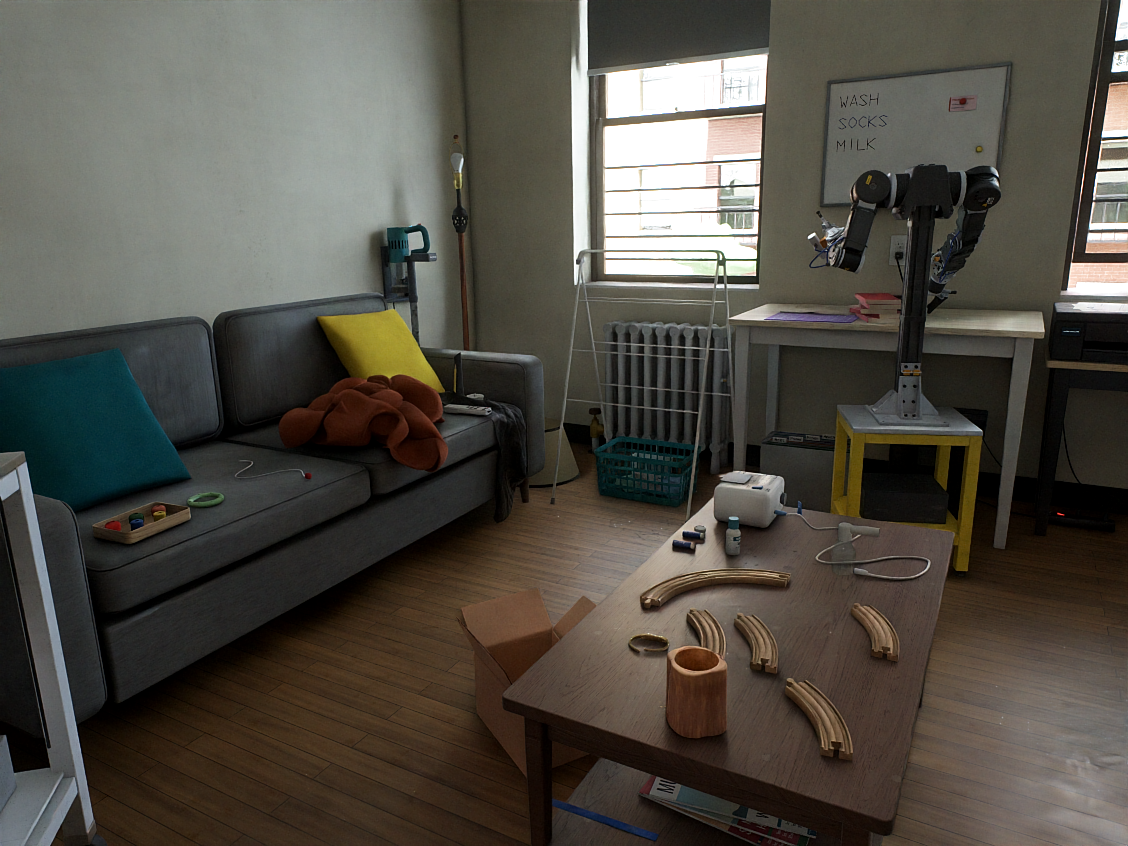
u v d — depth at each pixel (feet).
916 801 5.138
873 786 3.291
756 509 5.920
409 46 11.763
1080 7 8.928
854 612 4.652
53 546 5.094
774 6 10.442
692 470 9.649
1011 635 7.096
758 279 11.933
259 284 9.864
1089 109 9.557
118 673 5.642
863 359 10.872
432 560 8.916
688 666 3.775
